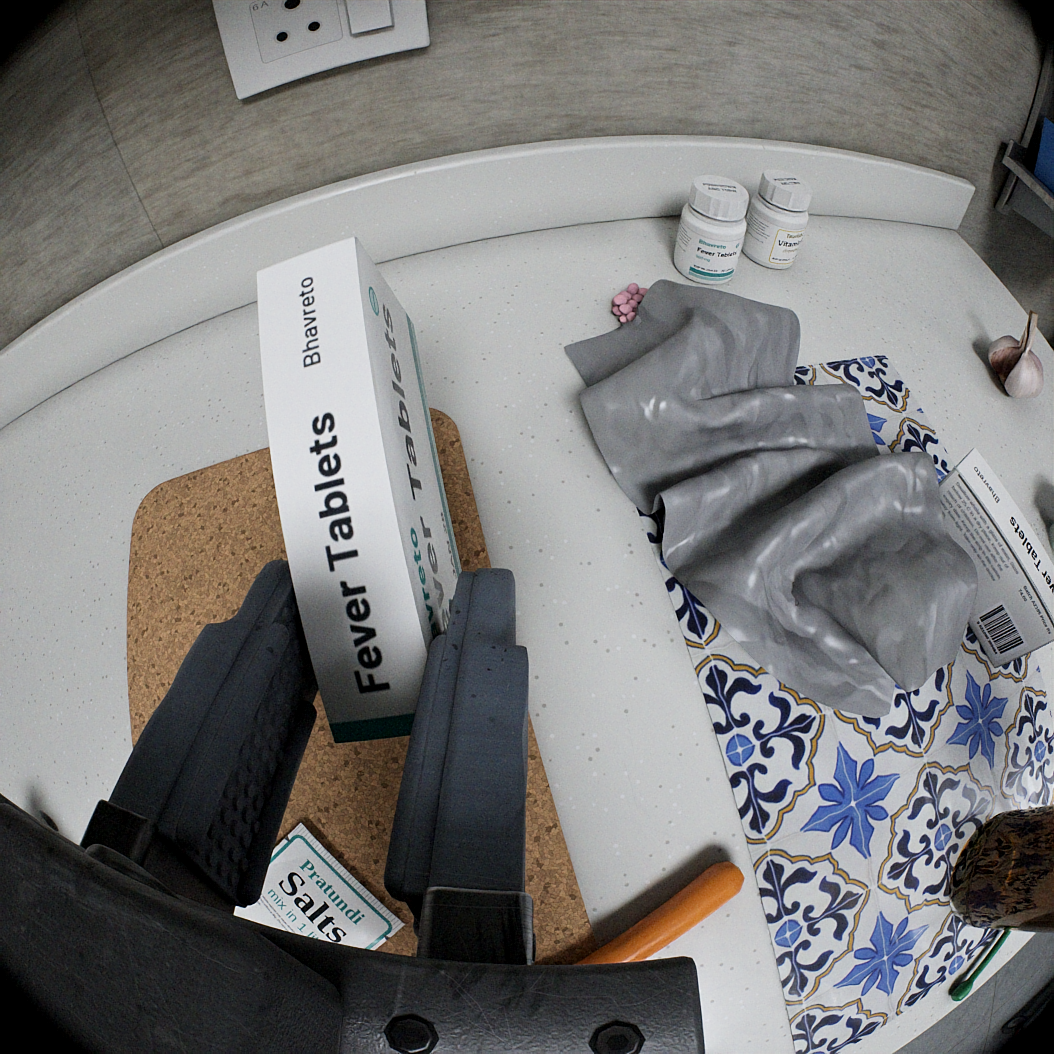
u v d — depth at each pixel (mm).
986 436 280
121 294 281
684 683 222
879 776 194
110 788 192
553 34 237
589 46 249
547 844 189
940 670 214
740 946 166
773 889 176
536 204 340
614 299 313
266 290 103
